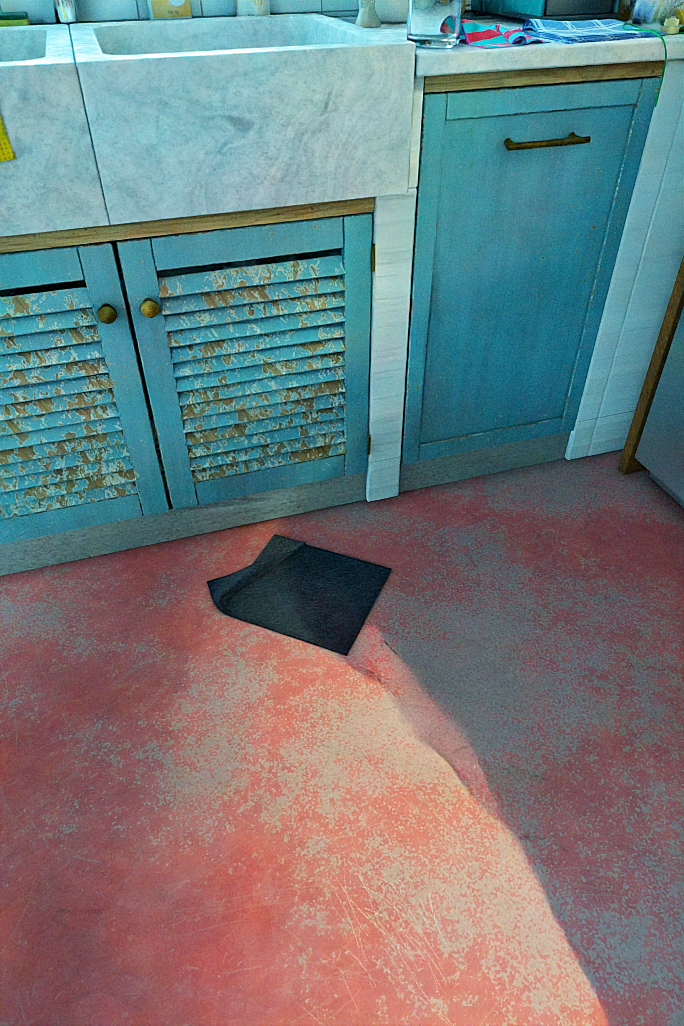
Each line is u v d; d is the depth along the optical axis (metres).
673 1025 0.864
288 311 1.293
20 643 1.340
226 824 1.065
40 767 1.141
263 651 1.318
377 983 0.902
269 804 1.088
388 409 1.502
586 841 1.038
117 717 1.212
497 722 1.195
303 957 0.926
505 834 1.048
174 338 1.264
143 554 1.527
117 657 1.312
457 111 1.164
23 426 1.278
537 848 1.031
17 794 1.106
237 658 1.307
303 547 1.532
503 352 1.510
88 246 1.121
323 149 1.108
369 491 1.634
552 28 1.216
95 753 1.159
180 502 1.488
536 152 1.255
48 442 1.308
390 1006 0.883
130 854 1.032
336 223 1.219
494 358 1.512
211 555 1.522
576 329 1.531
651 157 1.322
